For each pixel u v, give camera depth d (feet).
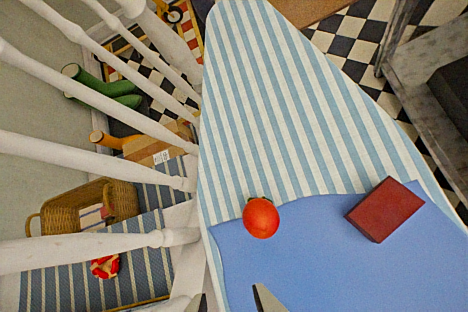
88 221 3.743
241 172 1.570
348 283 1.277
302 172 1.445
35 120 4.375
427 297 1.173
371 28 4.273
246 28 1.731
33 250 0.824
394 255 1.234
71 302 2.796
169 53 2.722
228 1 1.819
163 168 3.524
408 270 1.207
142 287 2.532
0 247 0.764
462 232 1.171
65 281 2.875
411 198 1.104
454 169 3.184
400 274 1.214
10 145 0.894
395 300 1.206
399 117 3.908
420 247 1.206
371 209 1.143
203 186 1.644
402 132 1.317
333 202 1.356
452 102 3.118
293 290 1.359
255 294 0.445
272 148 1.528
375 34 4.235
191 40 5.525
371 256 1.263
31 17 5.141
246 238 1.482
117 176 1.336
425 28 4.013
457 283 1.154
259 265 1.438
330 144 1.419
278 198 1.466
